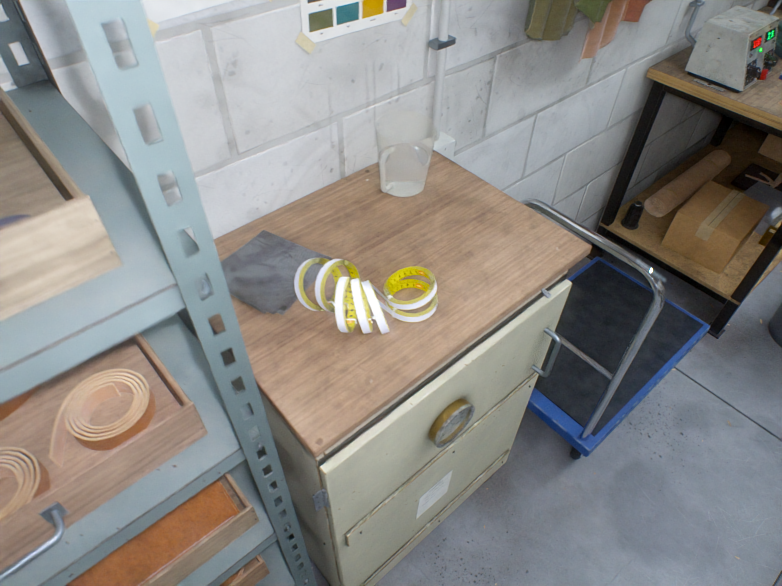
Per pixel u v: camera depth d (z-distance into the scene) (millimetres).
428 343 832
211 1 754
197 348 735
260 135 938
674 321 1940
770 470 1734
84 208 398
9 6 608
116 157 555
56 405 666
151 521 599
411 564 1530
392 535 1224
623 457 1760
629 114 1931
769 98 1659
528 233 1013
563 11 1154
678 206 2354
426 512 1314
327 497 851
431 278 865
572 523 1613
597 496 1670
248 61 846
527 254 973
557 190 1888
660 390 1937
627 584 1501
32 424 648
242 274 920
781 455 1770
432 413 941
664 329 1914
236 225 1016
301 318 864
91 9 287
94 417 655
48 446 629
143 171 358
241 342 524
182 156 371
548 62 1402
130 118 333
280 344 828
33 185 512
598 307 1982
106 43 301
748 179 2470
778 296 2261
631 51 1672
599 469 1730
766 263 1830
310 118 989
